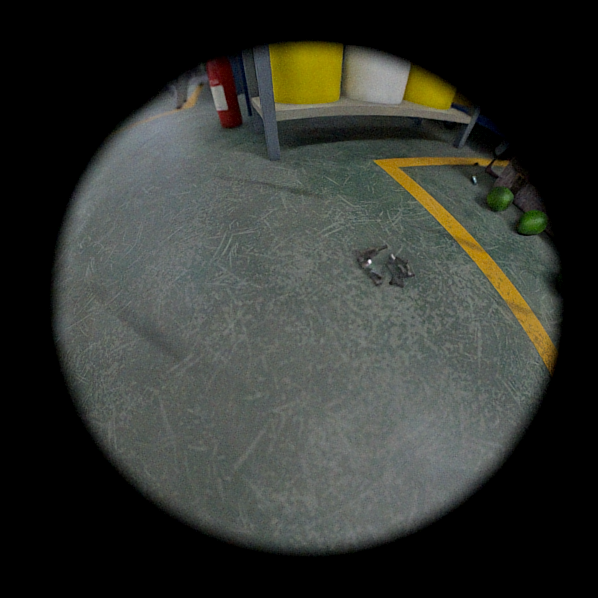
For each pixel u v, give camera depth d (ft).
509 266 1.120
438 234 1.252
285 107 1.460
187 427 0.705
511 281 1.056
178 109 3.817
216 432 0.702
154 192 1.606
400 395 0.768
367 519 0.542
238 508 0.563
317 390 0.788
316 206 1.387
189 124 2.810
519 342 0.854
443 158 1.942
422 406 0.741
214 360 0.850
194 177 1.691
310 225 1.281
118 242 1.272
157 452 0.645
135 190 1.670
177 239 1.249
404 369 0.822
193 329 0.924
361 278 1.065
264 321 0.945
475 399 0.736
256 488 0.604
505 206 1.300
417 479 0.602
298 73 1.291
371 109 1.570
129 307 0.986
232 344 0.888
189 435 0.690
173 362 0.840
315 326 0.930
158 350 0.867
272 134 1.556
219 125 2.583
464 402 0.734
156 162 1.998
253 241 1.214
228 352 0.869
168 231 1.297
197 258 1.154
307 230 1.257
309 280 1.061
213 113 3.099
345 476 0.625
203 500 0.569
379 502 0.571
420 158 1.887
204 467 0.632
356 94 1.652
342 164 1.736
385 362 0.840
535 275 1.085
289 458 0.661
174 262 1.144
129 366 0.821
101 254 1.218
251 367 0.836
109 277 1.101
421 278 1.064
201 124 2.720
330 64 1.261
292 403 0.763
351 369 0.829
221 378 0.811
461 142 2.100
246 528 0.527
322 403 0.763
